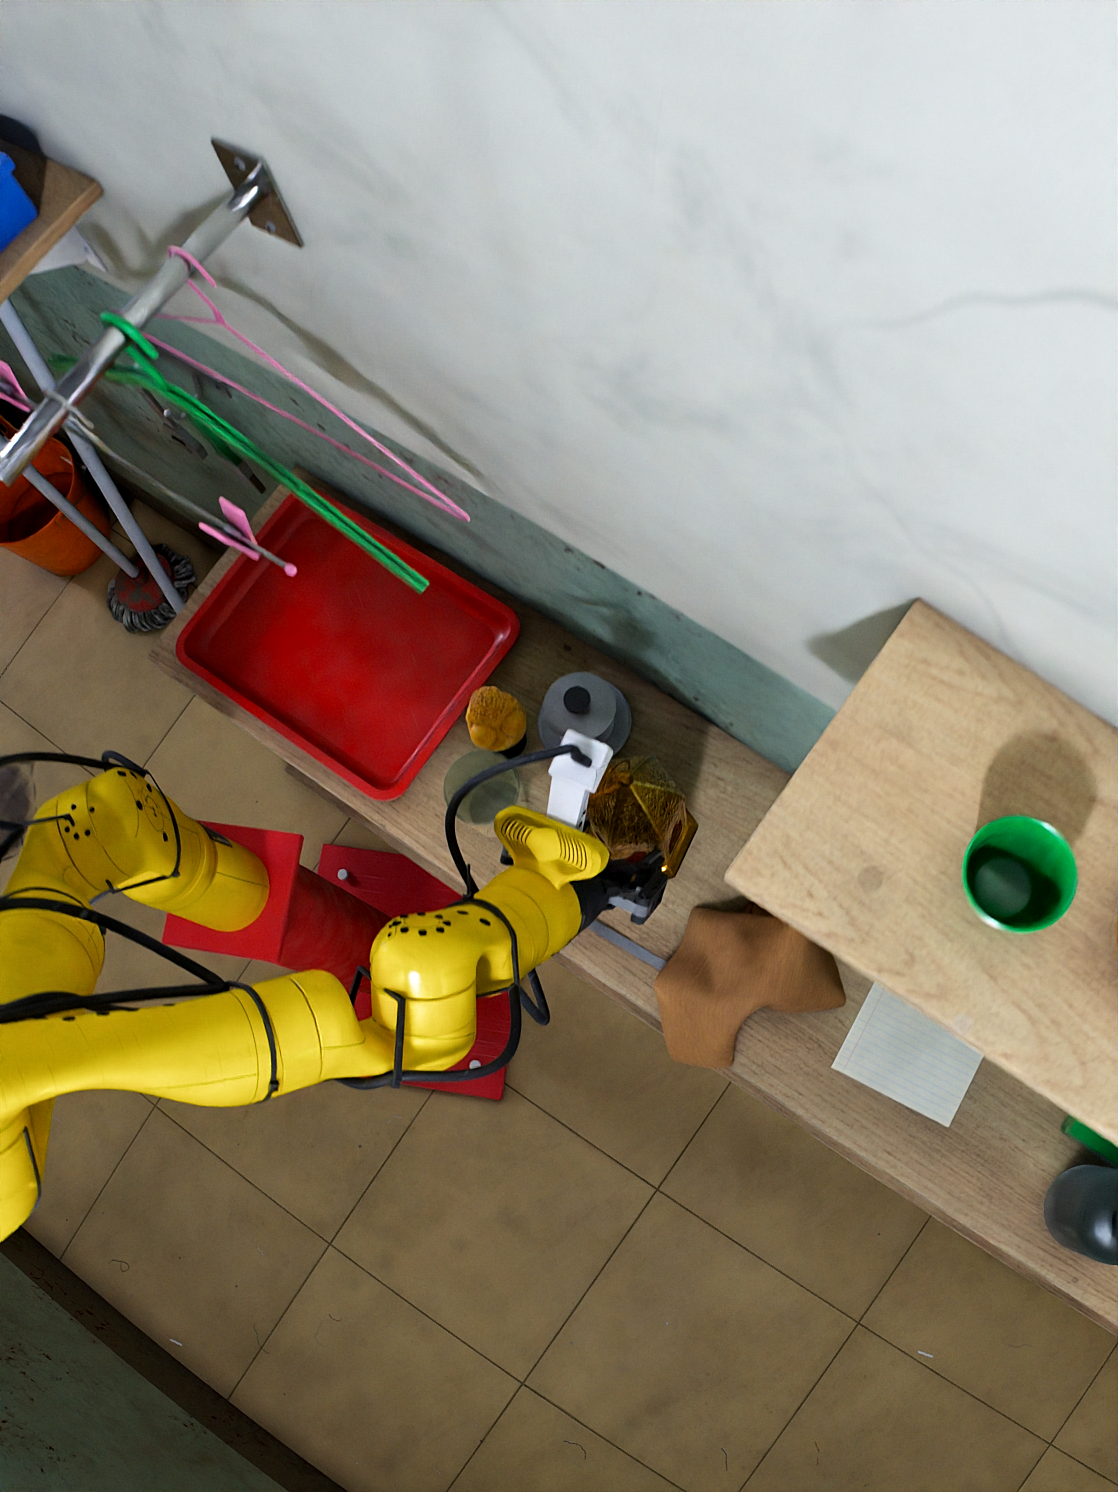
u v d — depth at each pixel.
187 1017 0.663
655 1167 1.972
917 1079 1.141
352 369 0.874
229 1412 1.871
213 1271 1.940
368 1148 1.973
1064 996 0.651
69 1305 1.816
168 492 0.701
